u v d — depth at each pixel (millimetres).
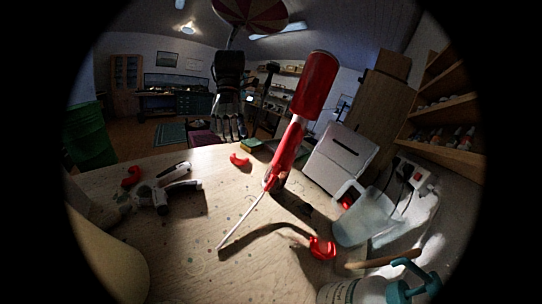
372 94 357
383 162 389
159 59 1464
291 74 2725
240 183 263
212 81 3266
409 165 168
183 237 112
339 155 280
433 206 71
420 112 147
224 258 114
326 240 185
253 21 400
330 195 332
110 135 748
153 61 1364
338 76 1938
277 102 3336
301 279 110
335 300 56
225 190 228
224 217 174
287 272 118
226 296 67
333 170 300
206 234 134
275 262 131
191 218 144
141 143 1089
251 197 238
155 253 68
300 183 343
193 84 2819
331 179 308
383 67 485
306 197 293
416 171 144
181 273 68
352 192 393
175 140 1540
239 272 103
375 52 803
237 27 482
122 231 53
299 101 159
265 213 213
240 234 158
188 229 127
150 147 1134
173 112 2260
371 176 443
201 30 1298
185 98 2285
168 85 2182
